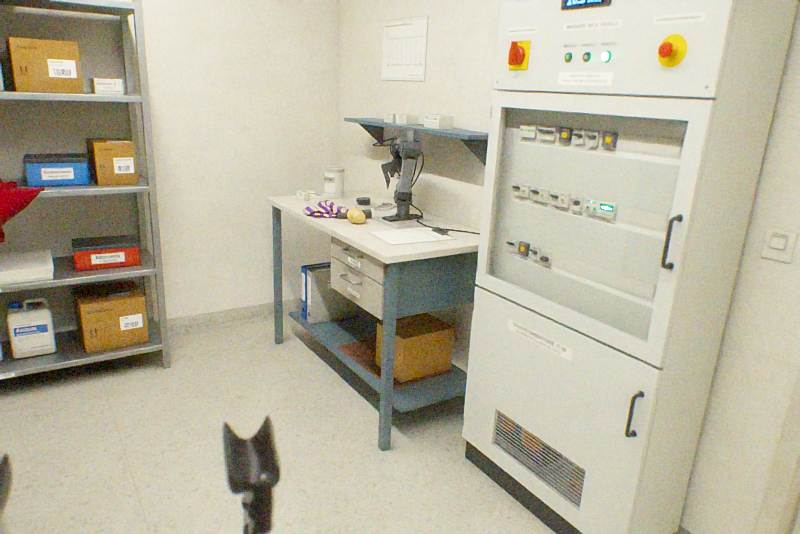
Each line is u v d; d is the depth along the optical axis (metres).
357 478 2.322
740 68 1.430
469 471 2.397
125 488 2.205
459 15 2.635
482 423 2.325
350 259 2.504
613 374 1.754
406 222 2.706
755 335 1.710
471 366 2.340
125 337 3.028
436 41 2.798
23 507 2.085
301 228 3.825
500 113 2.026
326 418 2.730
